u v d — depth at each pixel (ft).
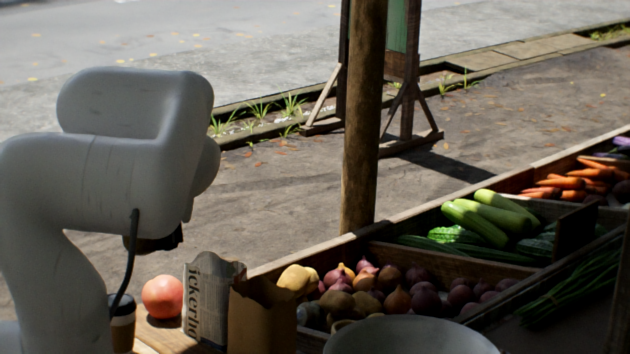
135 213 2.632
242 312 5.207
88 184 2.649
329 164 16.221
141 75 2.992
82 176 2.649
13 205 2.617
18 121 16.932
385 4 6.845
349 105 7.117
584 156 9.282
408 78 16.662
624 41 26.044
